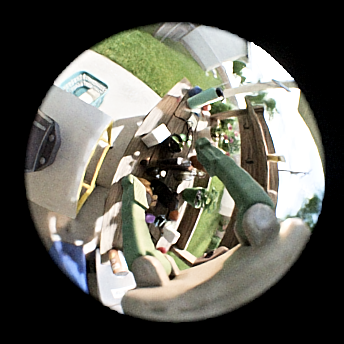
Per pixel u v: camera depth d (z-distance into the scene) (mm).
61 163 138
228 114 575
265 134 326
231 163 55
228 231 329
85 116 179
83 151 208
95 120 218
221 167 57
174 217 385
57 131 92
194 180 564
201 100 376
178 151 343
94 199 681
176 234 350
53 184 108
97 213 693
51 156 88
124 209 60
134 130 974
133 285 307
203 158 79
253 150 379
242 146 443
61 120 99
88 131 208
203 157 77
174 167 336
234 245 267
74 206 179
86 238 511
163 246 410
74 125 154
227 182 52
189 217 532
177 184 445
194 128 513
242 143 448
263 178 223
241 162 423
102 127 250
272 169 266
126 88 720
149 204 166
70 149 163
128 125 901
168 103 344
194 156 480
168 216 418
